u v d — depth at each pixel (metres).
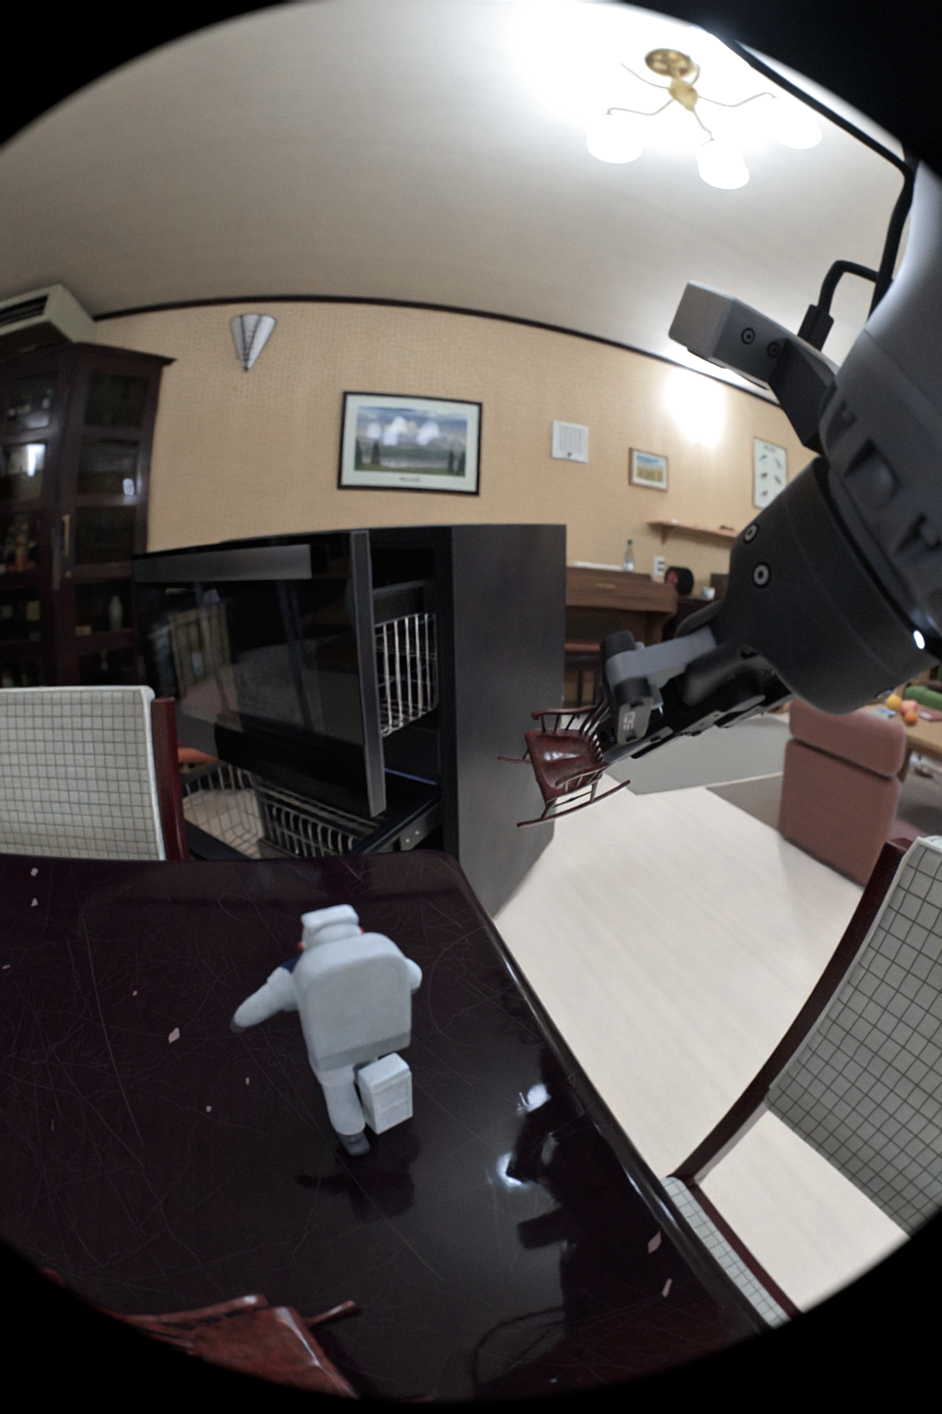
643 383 2.874
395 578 1.381
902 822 1.341
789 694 0.173
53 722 0.491
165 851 0.549
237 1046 0.186
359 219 1.580
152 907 0.277
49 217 0.945
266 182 1.219
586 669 2.718
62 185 0.789
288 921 0.286
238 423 2.392
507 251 1.852
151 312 2.062
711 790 1.954
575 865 1.433
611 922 1.161
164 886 0.301
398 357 2.509
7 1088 0.115
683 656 0.163
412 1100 0.170
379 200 1.444
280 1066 0.180
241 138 0.912
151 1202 0.095
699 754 2.391
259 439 2.444
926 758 2.261
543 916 1.195
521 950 1.069
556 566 1.151
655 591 2.716
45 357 1.649
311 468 2.553
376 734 0.681
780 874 1.307
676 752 2.419
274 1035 0.197
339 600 0.614
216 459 2.410
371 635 0.643
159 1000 0.203
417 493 2.723
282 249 1.760
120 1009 0.189
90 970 0.209
